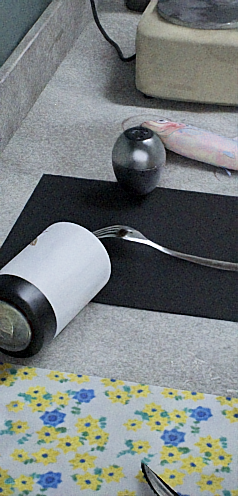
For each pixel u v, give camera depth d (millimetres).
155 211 1233
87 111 1446
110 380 986
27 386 979
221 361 1014
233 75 1422
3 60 1425
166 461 903
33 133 1392
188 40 1411
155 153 1217
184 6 1444
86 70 1556
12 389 976
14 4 1441
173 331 1051
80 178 1293
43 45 1466
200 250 1167
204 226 1208
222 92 1437
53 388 978
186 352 1025
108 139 1381
